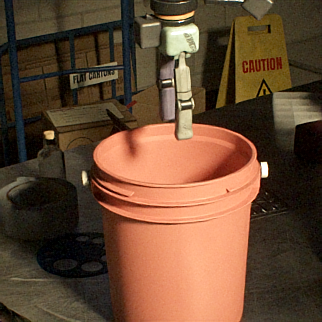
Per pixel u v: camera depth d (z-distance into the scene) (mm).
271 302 993
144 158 974
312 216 1192
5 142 3226
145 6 3793
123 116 2435
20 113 2571
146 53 3901
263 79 3512
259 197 1239
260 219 1187
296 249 1107
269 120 1542
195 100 3274
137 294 893
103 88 3722
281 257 1089
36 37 3160
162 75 872
